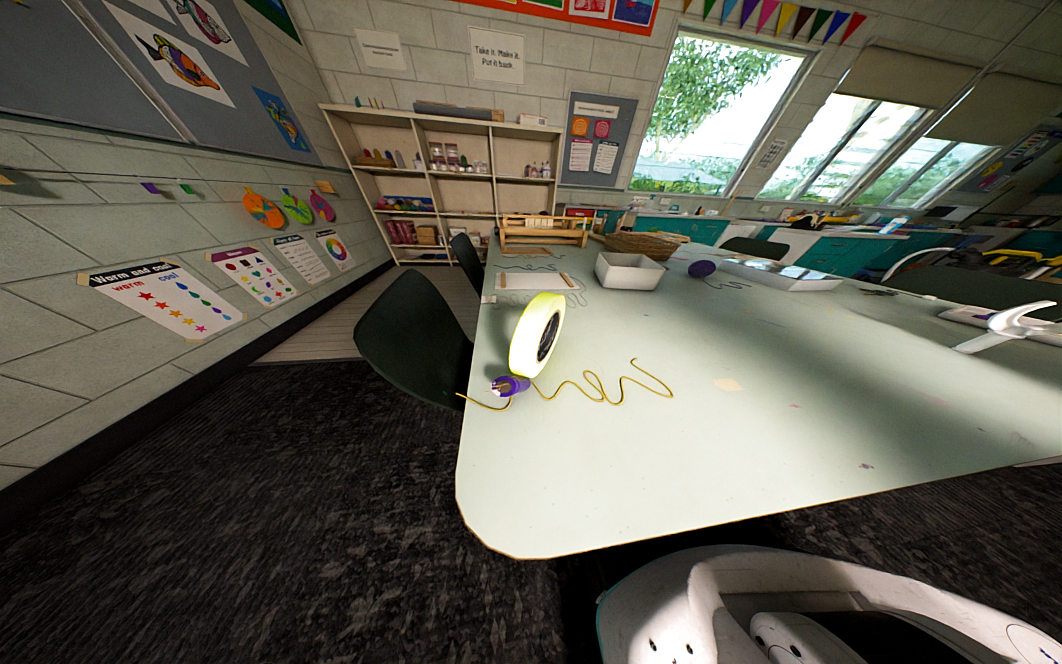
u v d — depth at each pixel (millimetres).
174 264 831
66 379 613
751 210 2894
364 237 2021
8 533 521
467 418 204
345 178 1826
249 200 1050
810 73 1972
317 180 1536
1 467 527
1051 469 777
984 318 436
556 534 136
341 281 1688
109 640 407
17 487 539
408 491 631
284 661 397
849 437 205
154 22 821
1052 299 522
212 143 964
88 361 647
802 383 267
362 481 647
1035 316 533
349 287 1760
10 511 529
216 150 986
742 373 278
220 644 408
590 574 447
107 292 686
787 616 259
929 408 241
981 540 594
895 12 1766
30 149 589
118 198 720
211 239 945
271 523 558
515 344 181
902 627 245
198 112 926
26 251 574
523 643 424
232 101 1052
